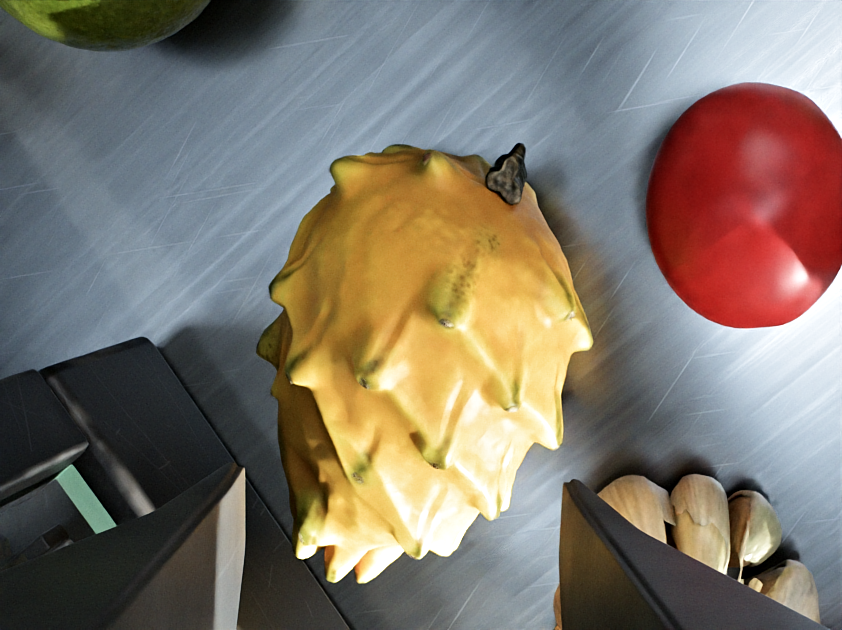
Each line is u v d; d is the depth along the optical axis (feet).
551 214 1.087
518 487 1.156
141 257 1.113
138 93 1.075
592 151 1.071
